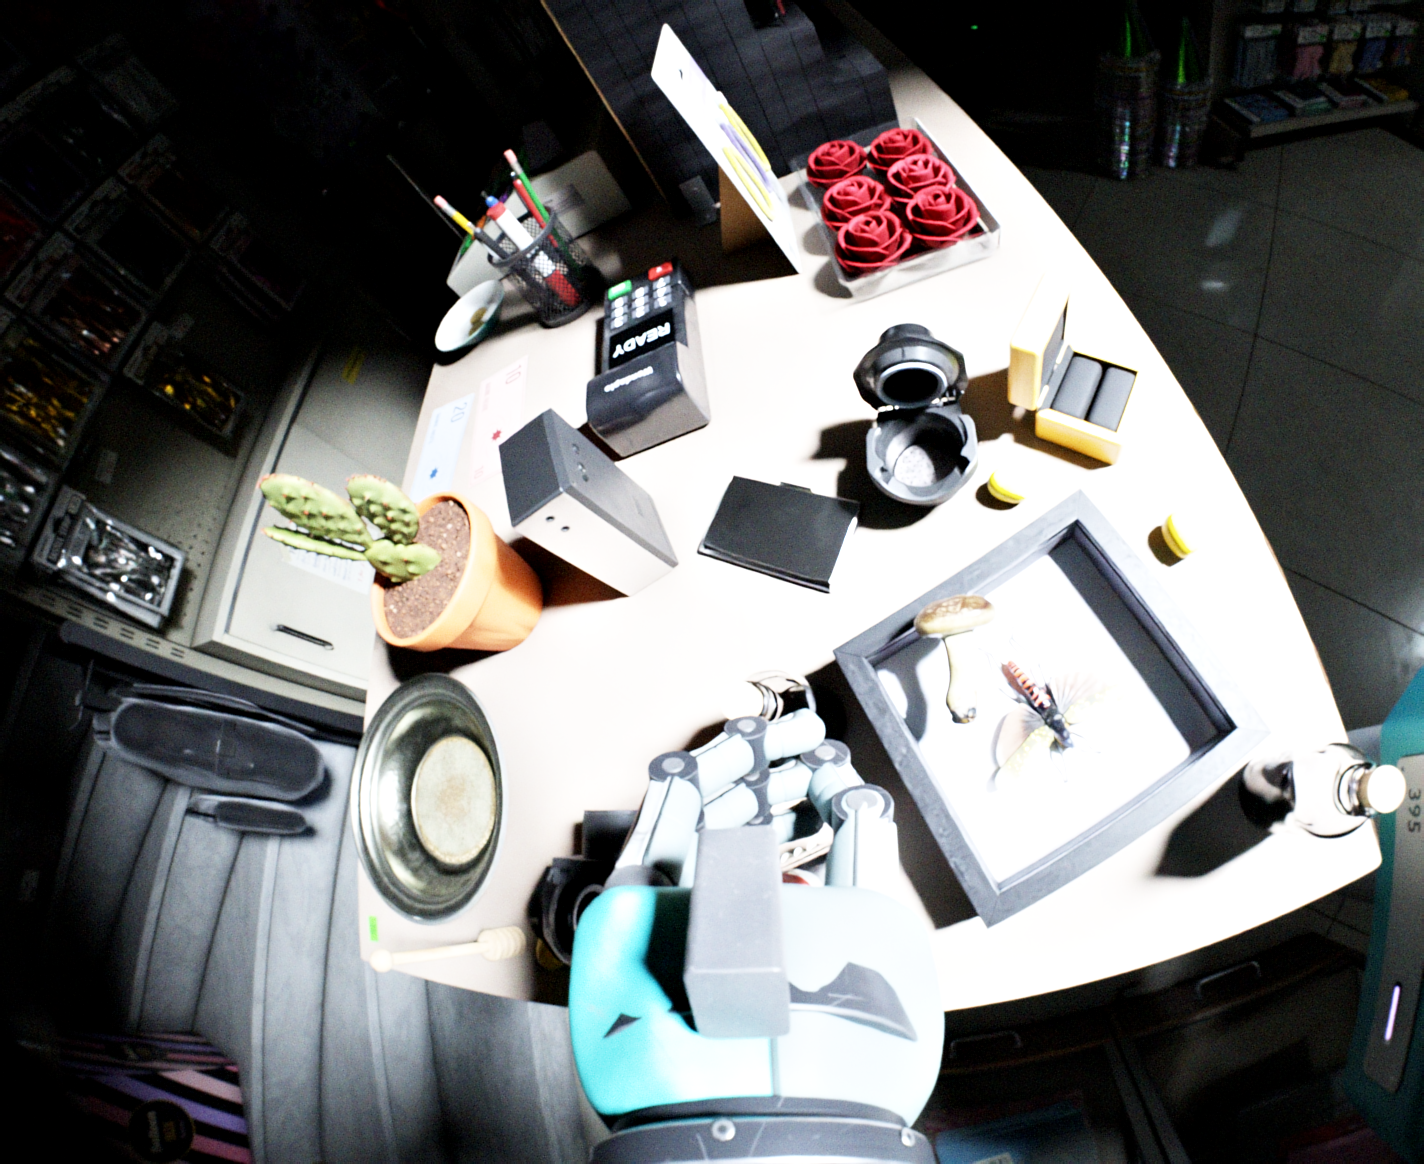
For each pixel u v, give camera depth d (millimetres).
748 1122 52
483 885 272
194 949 711
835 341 420
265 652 757
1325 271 1163
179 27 771
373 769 352
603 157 573
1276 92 1268
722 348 458
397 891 292
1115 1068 481
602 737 333
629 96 457
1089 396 306
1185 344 1241
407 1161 602
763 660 323
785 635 326
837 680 303
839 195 445
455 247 1809
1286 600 232
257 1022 631
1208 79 1255
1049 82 1956
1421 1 864
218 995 673
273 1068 612
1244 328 1195
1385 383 976
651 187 648
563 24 387
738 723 170
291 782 688
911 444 348
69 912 543
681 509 395
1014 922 213
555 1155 679
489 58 1438
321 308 1146
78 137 475
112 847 661
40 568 429
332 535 281
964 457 308
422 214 1666
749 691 214
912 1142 53
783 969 62
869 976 82
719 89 466
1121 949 188
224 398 789
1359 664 779
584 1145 766
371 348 1222
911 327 301
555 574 408
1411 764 184
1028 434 332
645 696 337
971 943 214
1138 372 300
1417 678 218
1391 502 871
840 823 148
